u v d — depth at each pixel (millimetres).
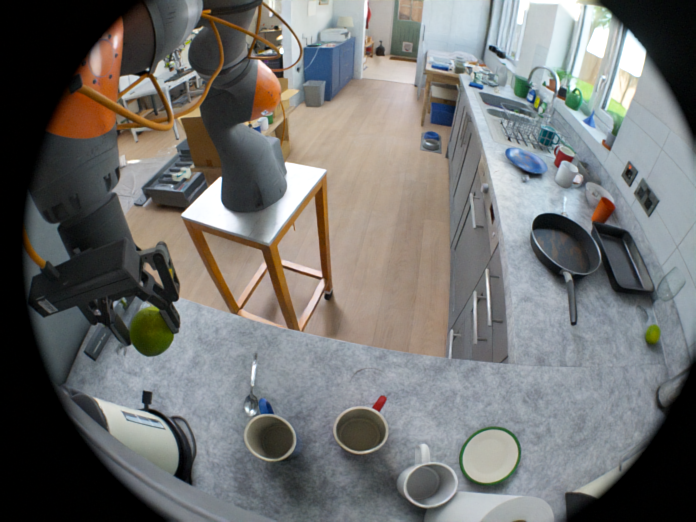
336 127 3222
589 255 794
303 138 3018
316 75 3543
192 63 490
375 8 5572
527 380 544
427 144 2941
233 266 1844
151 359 520
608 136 1047
